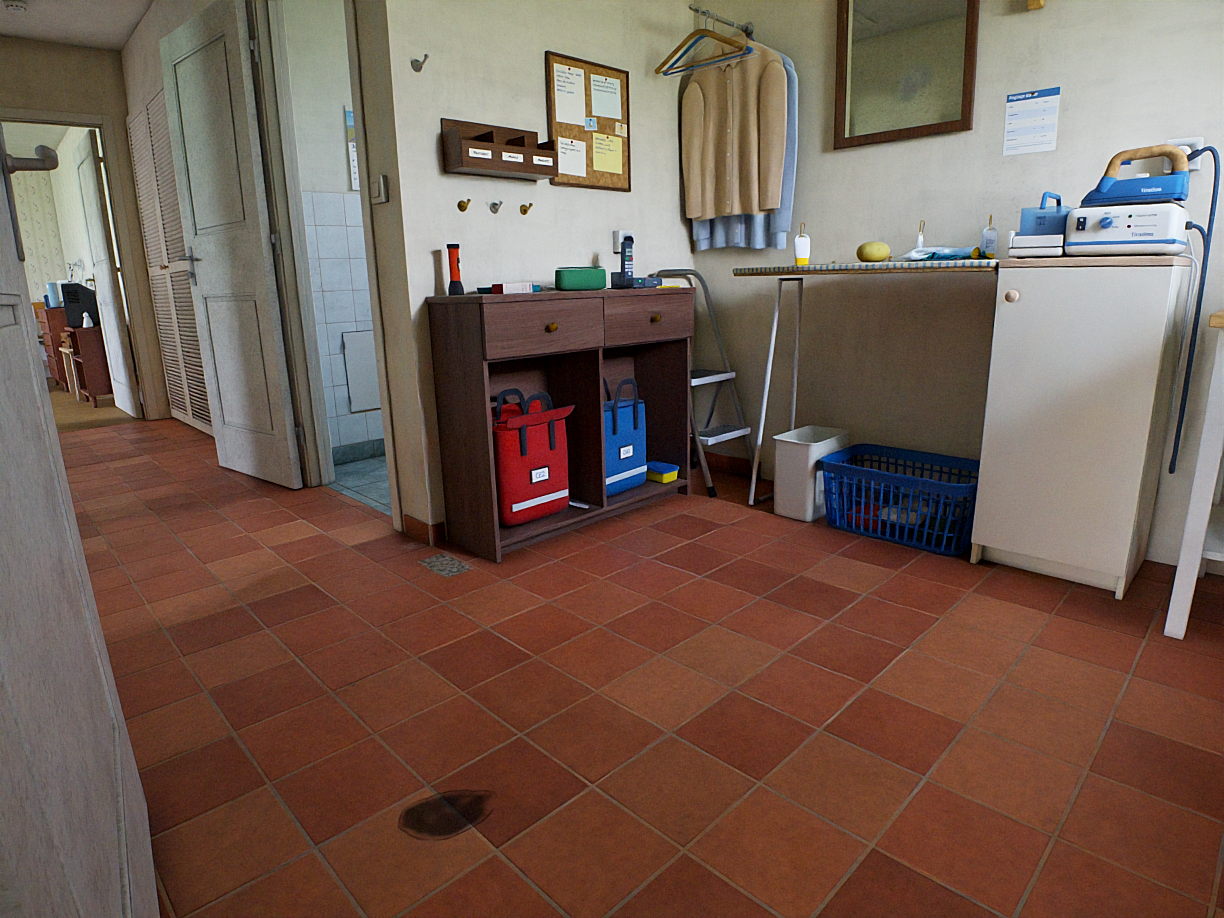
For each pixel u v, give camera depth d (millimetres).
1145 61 1783
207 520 2639
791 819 1090
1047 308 1755
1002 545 1950
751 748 1265
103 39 4142
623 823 1095
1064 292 1720
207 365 3311
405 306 2151
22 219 7626
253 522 2603
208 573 2131
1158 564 1974
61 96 4197
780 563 2093
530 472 2277
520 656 1611
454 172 2150
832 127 2464
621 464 2578
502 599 1909
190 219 3114
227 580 2075
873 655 1563
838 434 2571
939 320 2329
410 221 2084
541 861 1024
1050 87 1959
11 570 507
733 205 2705
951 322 2301
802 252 2276
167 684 1515
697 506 2648
